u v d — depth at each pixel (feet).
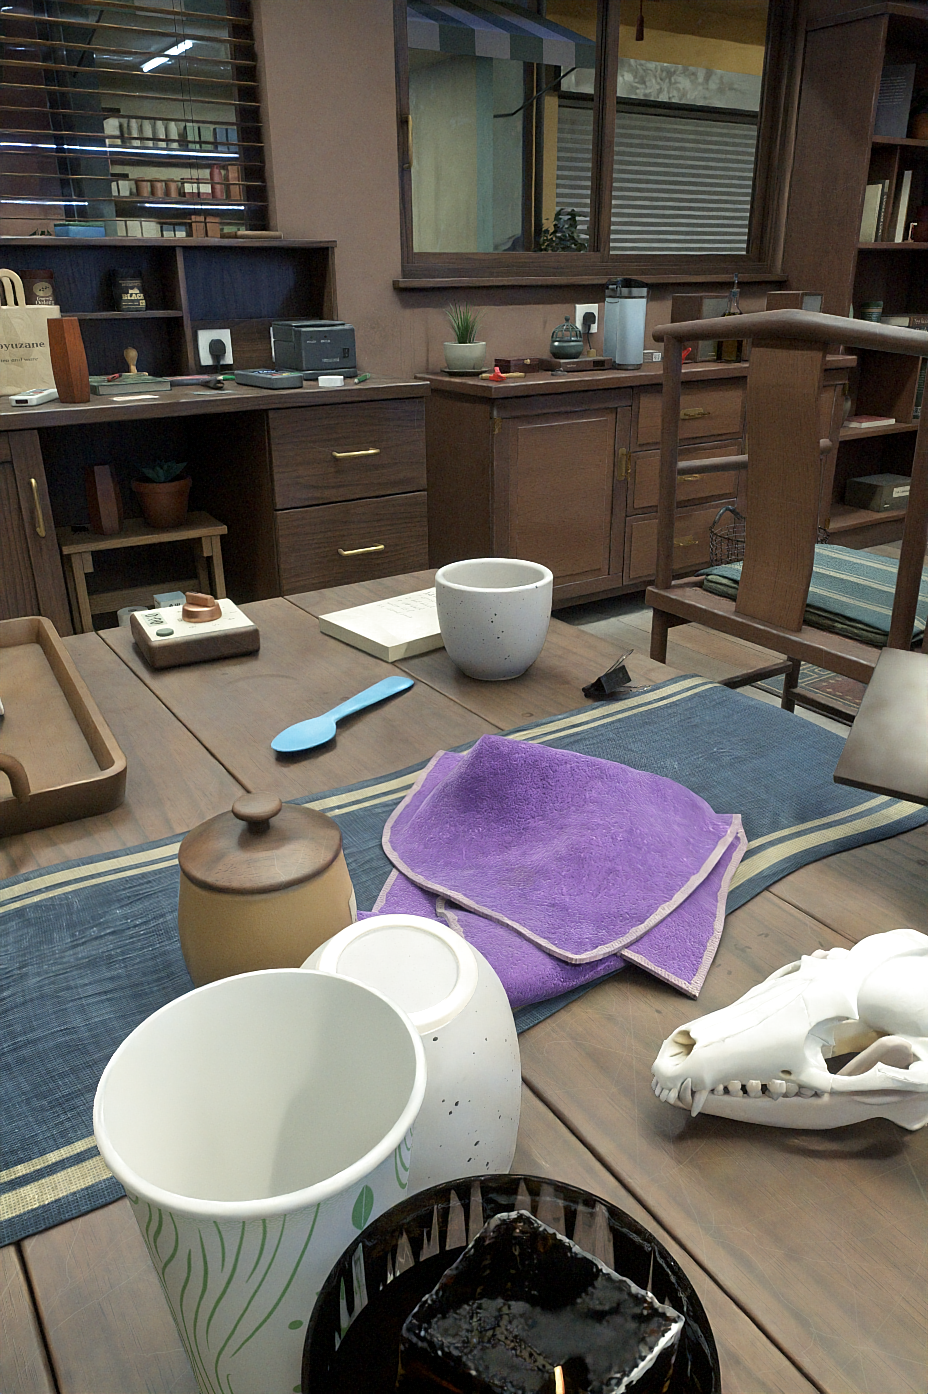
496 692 2.448
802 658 5.862
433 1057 0.986
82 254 7.771
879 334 4.969
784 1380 0.921
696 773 2.034
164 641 2.576
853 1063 1.144
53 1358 0.950
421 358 9.714
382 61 8.590
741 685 7.641
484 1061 1.018
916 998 1.146
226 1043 0.915
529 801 1.662
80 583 7.474
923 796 1.582
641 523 10.202
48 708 2.337
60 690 2.439
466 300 9.777
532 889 1.552
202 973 1.298
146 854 1.767
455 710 2.349
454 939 1.096
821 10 11.008
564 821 1.628
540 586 2.404
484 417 8.933
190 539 8.145
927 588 6.267
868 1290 1.002
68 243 7.279
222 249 8.329
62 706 2.347
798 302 11.075
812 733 2.183
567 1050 1.316
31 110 7.437
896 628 5.333
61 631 6.766
